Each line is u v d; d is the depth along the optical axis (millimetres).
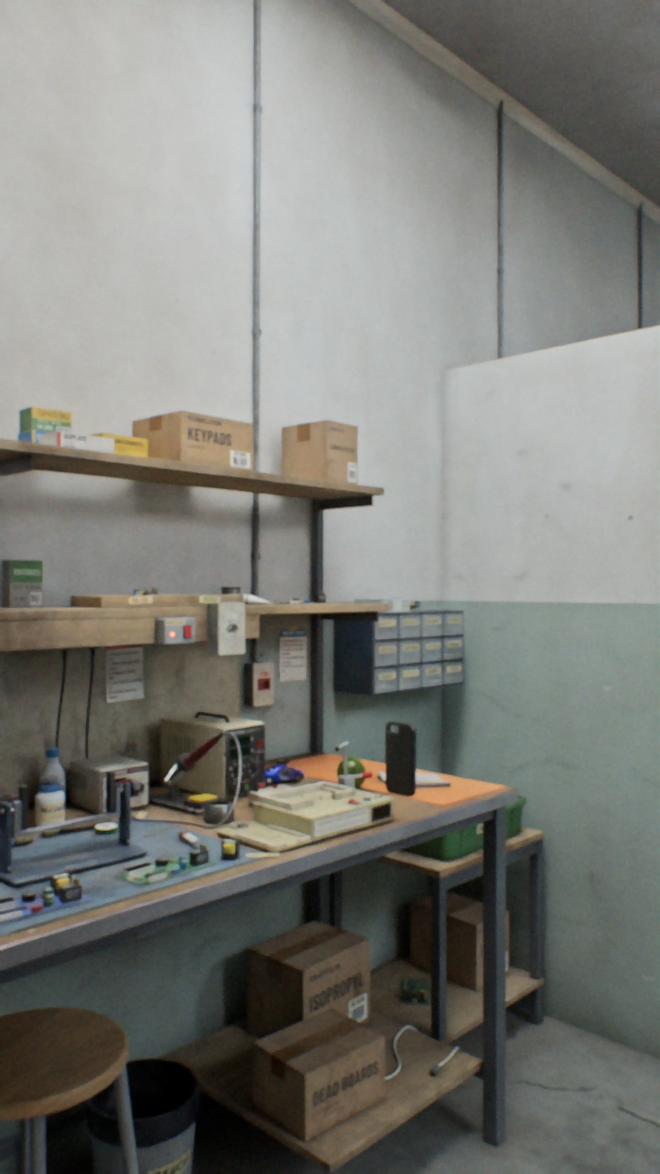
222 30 2350
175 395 2234
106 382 2089
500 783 2874
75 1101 1327
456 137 3122
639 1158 2064
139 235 2158
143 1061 1966
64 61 2013
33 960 1259
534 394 2798
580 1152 2086
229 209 2365
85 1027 1519
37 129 1964
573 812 2692
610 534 2615
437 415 3033
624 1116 2228
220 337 2340
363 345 2756
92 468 1894
